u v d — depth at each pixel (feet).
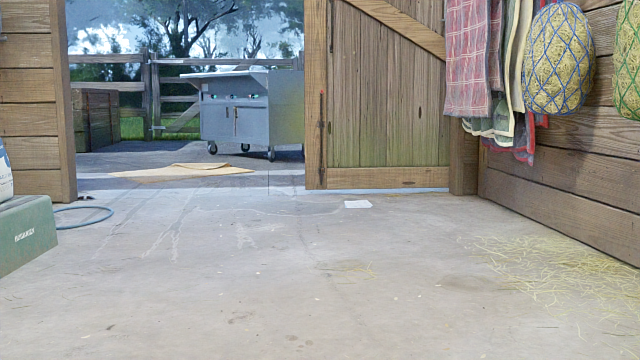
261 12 100.592
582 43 7.130
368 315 5.490
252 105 18.217
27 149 11.098
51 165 11.183
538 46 7.338
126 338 4.986
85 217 10.019
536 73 7.443
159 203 11.313
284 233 8.793
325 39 11.806
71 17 123.503
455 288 6.251
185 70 69.739
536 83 7.487
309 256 7.523
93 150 22.680
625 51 5.586
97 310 5.644
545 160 9.048
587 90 7.446
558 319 5.351
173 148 23.434
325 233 8.784
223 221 9.656
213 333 5.085
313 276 6.686
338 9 11.856
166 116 27.114
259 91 17.868
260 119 18.125
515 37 8.854
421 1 11.984
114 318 5.438
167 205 11.101
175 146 24.380
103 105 24.069
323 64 11.878
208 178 14.758
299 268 6.999
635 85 5.481
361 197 11.902
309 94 11.943
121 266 7.109
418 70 12.192
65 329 5.185
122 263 7.237
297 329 5.166
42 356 4.646
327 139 12.235
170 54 72.055
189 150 22.442
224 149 22.905
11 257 6.910
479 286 6.314
